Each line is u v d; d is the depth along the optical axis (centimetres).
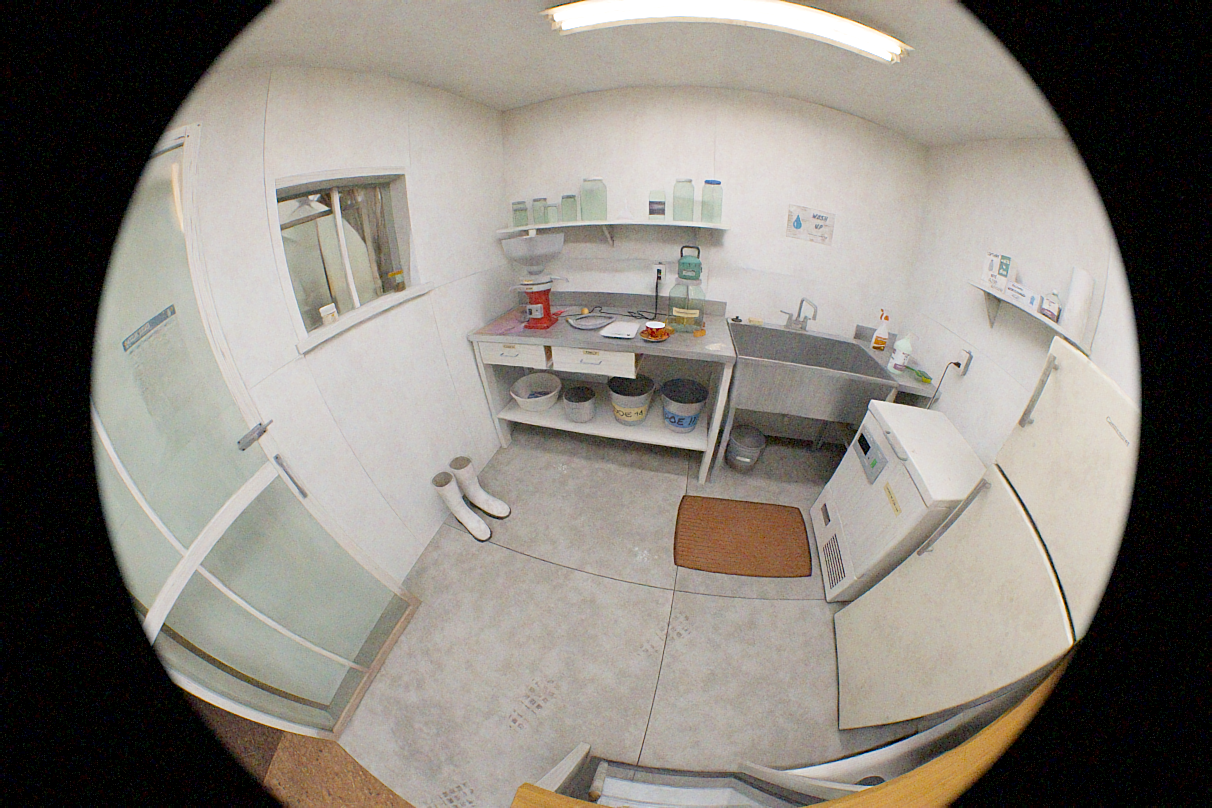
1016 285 37.9
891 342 146.1
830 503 126.5
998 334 57.7
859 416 124.1
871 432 101.5
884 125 76.3
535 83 97.8
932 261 99.3
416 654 84.3
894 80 37.1
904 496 72.1
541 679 85.5
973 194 52.0
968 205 58.4
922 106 40.9
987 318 63.8
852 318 150.0
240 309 39.4
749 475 181.0
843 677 65.1
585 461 196.5
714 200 139.1
